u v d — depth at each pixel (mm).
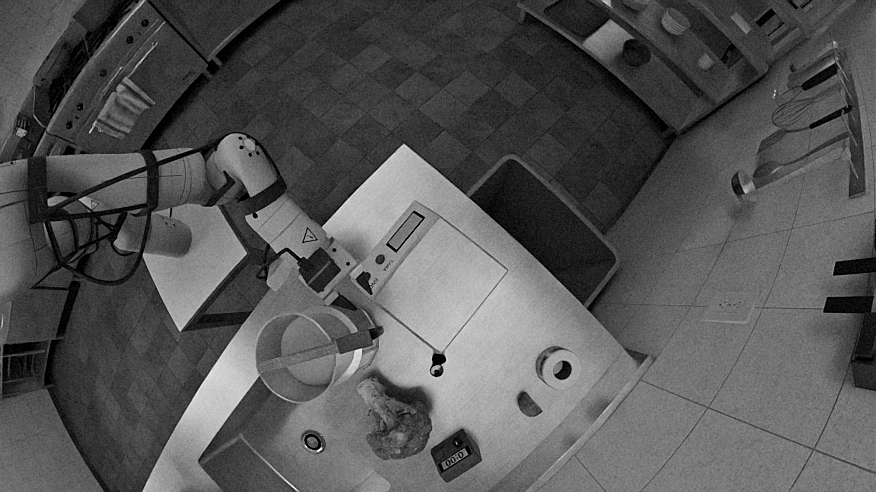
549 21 1436
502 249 659
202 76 1594
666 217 976
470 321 654
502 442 645
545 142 1587
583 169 1584
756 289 396
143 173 212
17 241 86
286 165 1571
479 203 1150
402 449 514
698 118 1226
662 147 1597
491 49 1608
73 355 1507
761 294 378
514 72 1604
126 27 723
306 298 652
